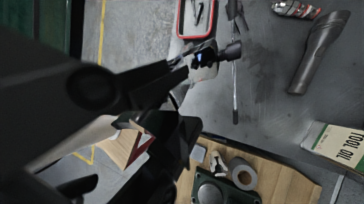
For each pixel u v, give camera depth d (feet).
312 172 0.922
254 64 0.827
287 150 0.785
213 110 0.943
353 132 0.534
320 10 0.649
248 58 0.838
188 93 1.011
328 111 0.704
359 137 0.509
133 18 4.612
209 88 0.946
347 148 0.534
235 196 1.111
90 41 5.557
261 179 1.123
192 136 0.176
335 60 0.683
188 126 0.197
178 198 1.454
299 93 0.682
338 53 0.677
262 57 0.808
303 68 0.678
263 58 0.806
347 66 0.667
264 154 1.386
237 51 0.230
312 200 0.850
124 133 1.348
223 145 1.232
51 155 0.755
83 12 5.628
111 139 1.384
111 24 5.035
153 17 4.294
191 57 0.285
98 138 1.109
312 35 0.658
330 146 0.598
